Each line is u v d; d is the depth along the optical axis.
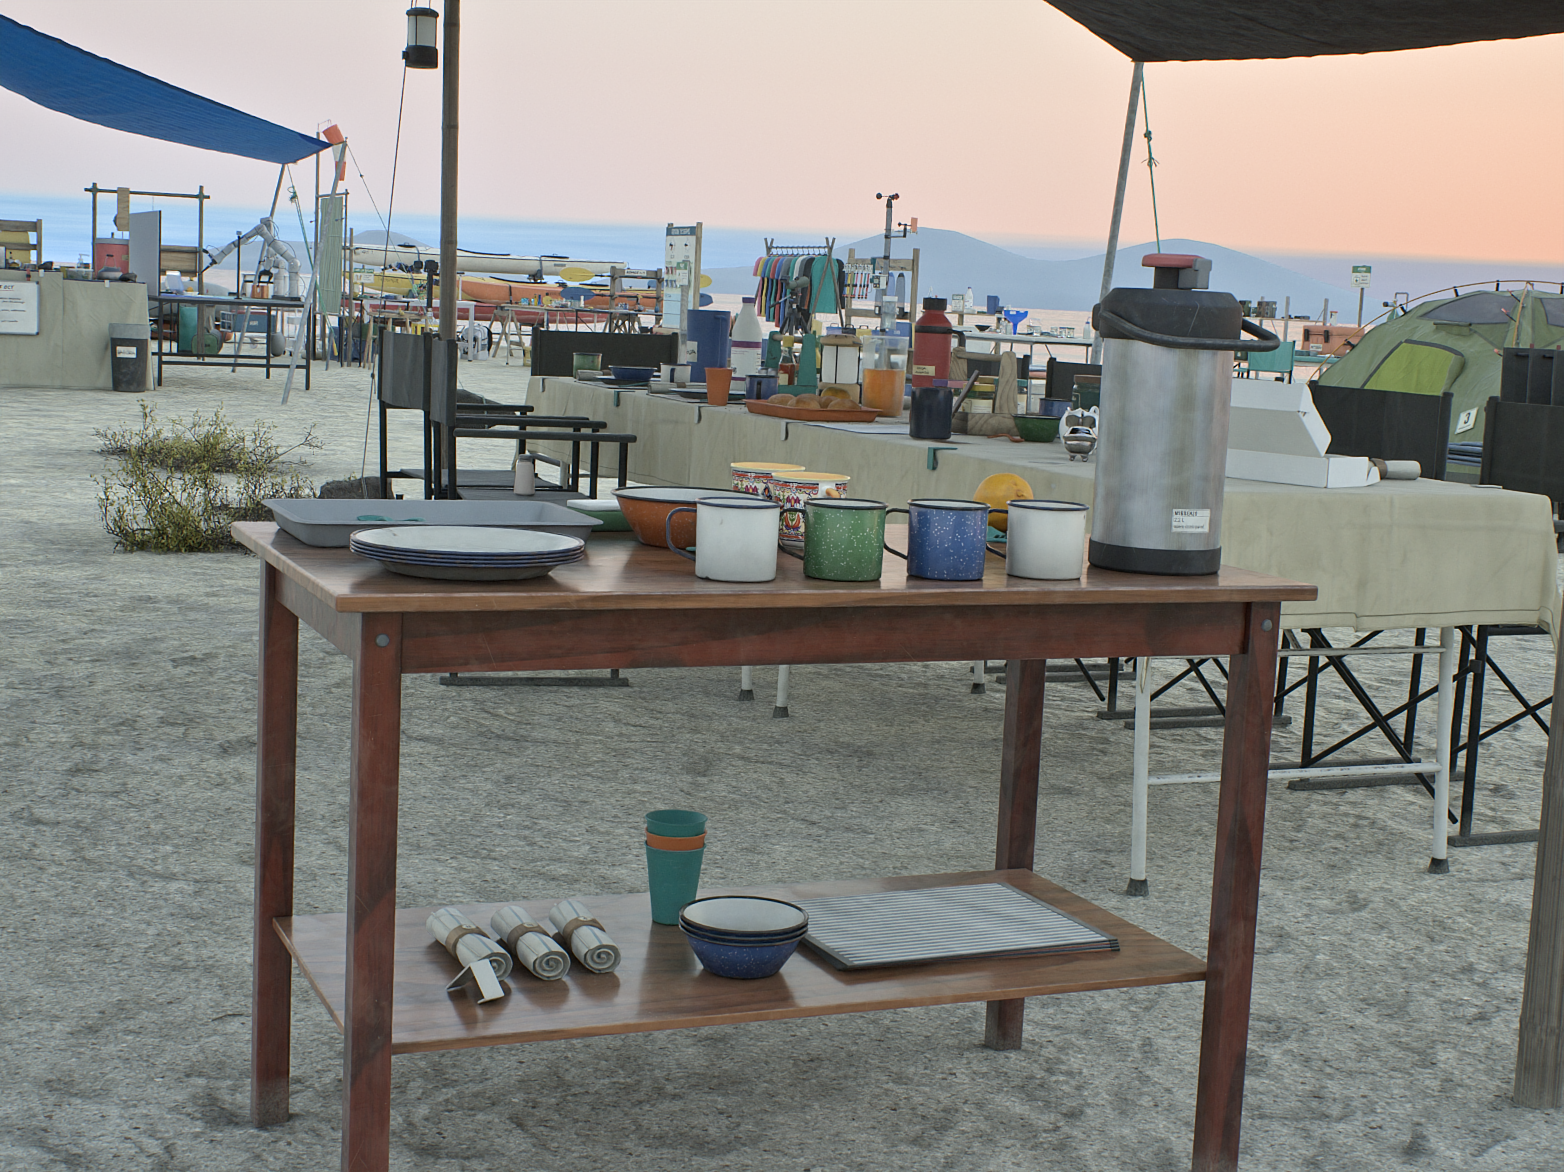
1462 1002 3.348
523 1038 2.239
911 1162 2.622
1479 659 4.306
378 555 2.147
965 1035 3.087
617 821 4.227
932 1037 3.072
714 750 4.925
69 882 3.632
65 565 7.409
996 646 2.357
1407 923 3.776
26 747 4.620
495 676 5.603
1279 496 3.737
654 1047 2.977
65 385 17.639
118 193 23.844
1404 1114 2.861
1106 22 8.057
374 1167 2.151
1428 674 6.491
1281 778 3.973
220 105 16.545
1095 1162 2.650
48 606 6.515
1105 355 2.519
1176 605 2.439
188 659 5.748
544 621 2.155
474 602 2.088
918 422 4.680
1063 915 2.720
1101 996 3.292
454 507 2.641
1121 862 4.099
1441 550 3.878
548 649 2.161
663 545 2.518
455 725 5.063
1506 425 4.855
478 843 4.011
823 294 27.040
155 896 3.575
